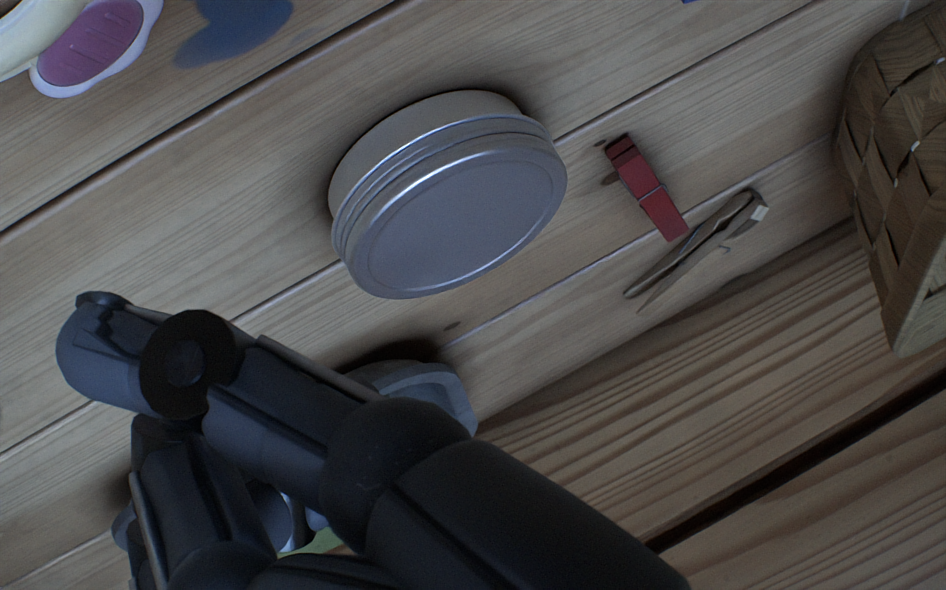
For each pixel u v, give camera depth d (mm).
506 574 112
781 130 451
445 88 333
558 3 324
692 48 374
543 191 353
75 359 148
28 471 405
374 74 314
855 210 480
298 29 285
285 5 275
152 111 285
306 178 339
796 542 516
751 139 446
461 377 510
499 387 539
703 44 375
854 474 521
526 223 365
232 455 138
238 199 332
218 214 334
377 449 127
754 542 521
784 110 438
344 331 427
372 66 311
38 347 346
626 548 117
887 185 425
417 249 348
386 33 302
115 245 323
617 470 546
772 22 386
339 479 127
